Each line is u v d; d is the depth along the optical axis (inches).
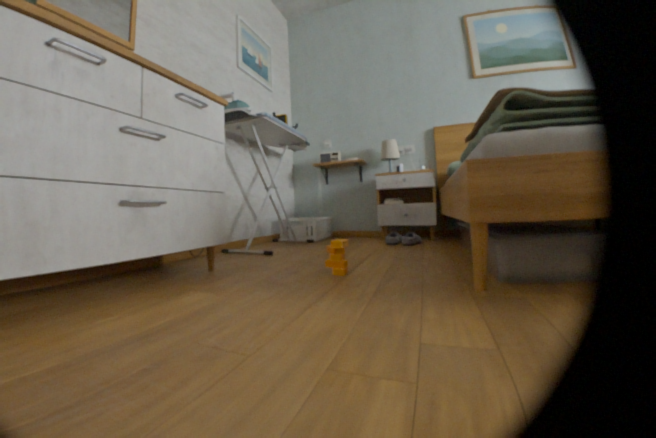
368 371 18.67
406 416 13.82
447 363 18.62
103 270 51.97
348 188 120.29
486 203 33.28
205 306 34.11
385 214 98.86
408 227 109.29
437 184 105.01
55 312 31.49
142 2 62.32
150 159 41.29
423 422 13.19
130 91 38.78
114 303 35.53
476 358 18.73
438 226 104.43
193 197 48.58
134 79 39.39
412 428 12.92
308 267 56.22
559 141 30.65
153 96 42.23
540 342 19.20
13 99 26.44
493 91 96.45
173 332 26.50
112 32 55.21
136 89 39.64
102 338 24.89
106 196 35.18
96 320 29.40
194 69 77.07
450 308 29.41
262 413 14.96
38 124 28.57
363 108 118.33
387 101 113.99
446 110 103.95
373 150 116.11
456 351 20.13
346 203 120.49
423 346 21.54
